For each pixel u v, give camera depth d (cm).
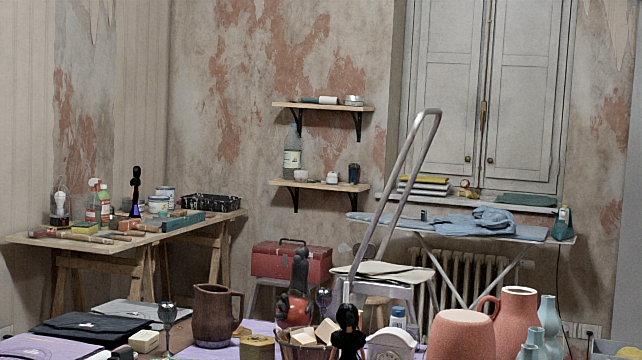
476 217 453.4
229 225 531.8
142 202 482.1
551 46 484.7
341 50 498.1
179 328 278.3
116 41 478.3
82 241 391.4
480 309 233.6
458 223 441.4
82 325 261.3
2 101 393.7
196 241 499.6
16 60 400.4
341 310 205.0
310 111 507.7
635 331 454.9
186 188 539.4
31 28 408.7
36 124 418.2
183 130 536.5
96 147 468.4
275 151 517.3
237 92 522.1
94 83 461.6
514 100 494.7
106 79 472.1
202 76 528.9
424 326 490.9
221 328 258.2
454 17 501.7
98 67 463.9
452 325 198.9
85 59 452.0
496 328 232.1
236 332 275.0
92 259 435.6
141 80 506.7
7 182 401.6
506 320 230.6
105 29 467.1
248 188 525.3
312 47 503.8
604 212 458.0
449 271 483.6
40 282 431.4
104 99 471.9
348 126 500.8
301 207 515.0
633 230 451.7
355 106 478.5
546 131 489.7
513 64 492.5
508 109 496.2
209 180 533.6
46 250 434.0
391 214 468.1
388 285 289.9
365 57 493.8
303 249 268.9
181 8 529.5
